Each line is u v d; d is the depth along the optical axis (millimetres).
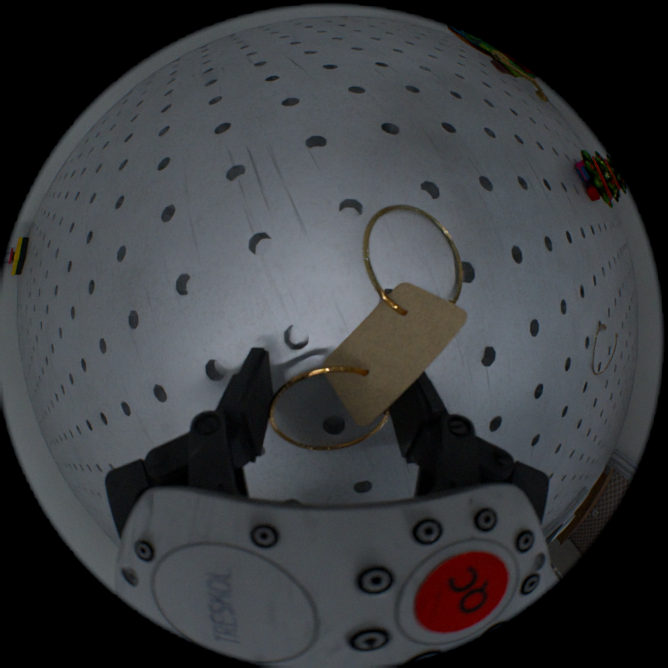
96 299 111
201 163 102
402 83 90
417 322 92
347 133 101
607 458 163
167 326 115
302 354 117
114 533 167
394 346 93
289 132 100
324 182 106
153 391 120
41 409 131
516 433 126
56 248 101
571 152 82
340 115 98
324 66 88
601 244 103
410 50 75
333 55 83
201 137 98
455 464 51
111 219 103
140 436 125
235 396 70
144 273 110
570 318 115
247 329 115
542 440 129
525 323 116
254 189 106
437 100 93
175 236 108
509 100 81
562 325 116
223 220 108
